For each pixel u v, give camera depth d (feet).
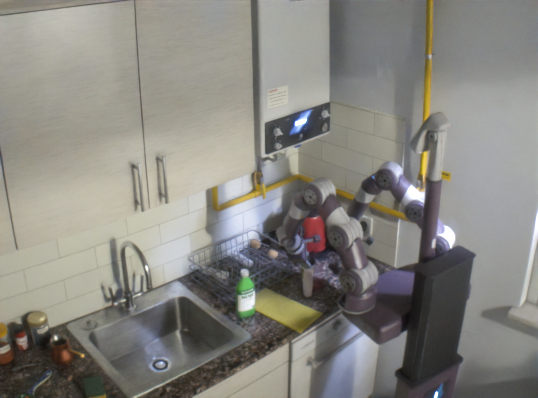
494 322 6.376
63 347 5.768
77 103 5.383
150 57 5.870
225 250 8.016
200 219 7.855
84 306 6.747
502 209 6.269
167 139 6.090
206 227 7.939
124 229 7.064
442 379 5.411
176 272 7.662
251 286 6.699
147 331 6.929
